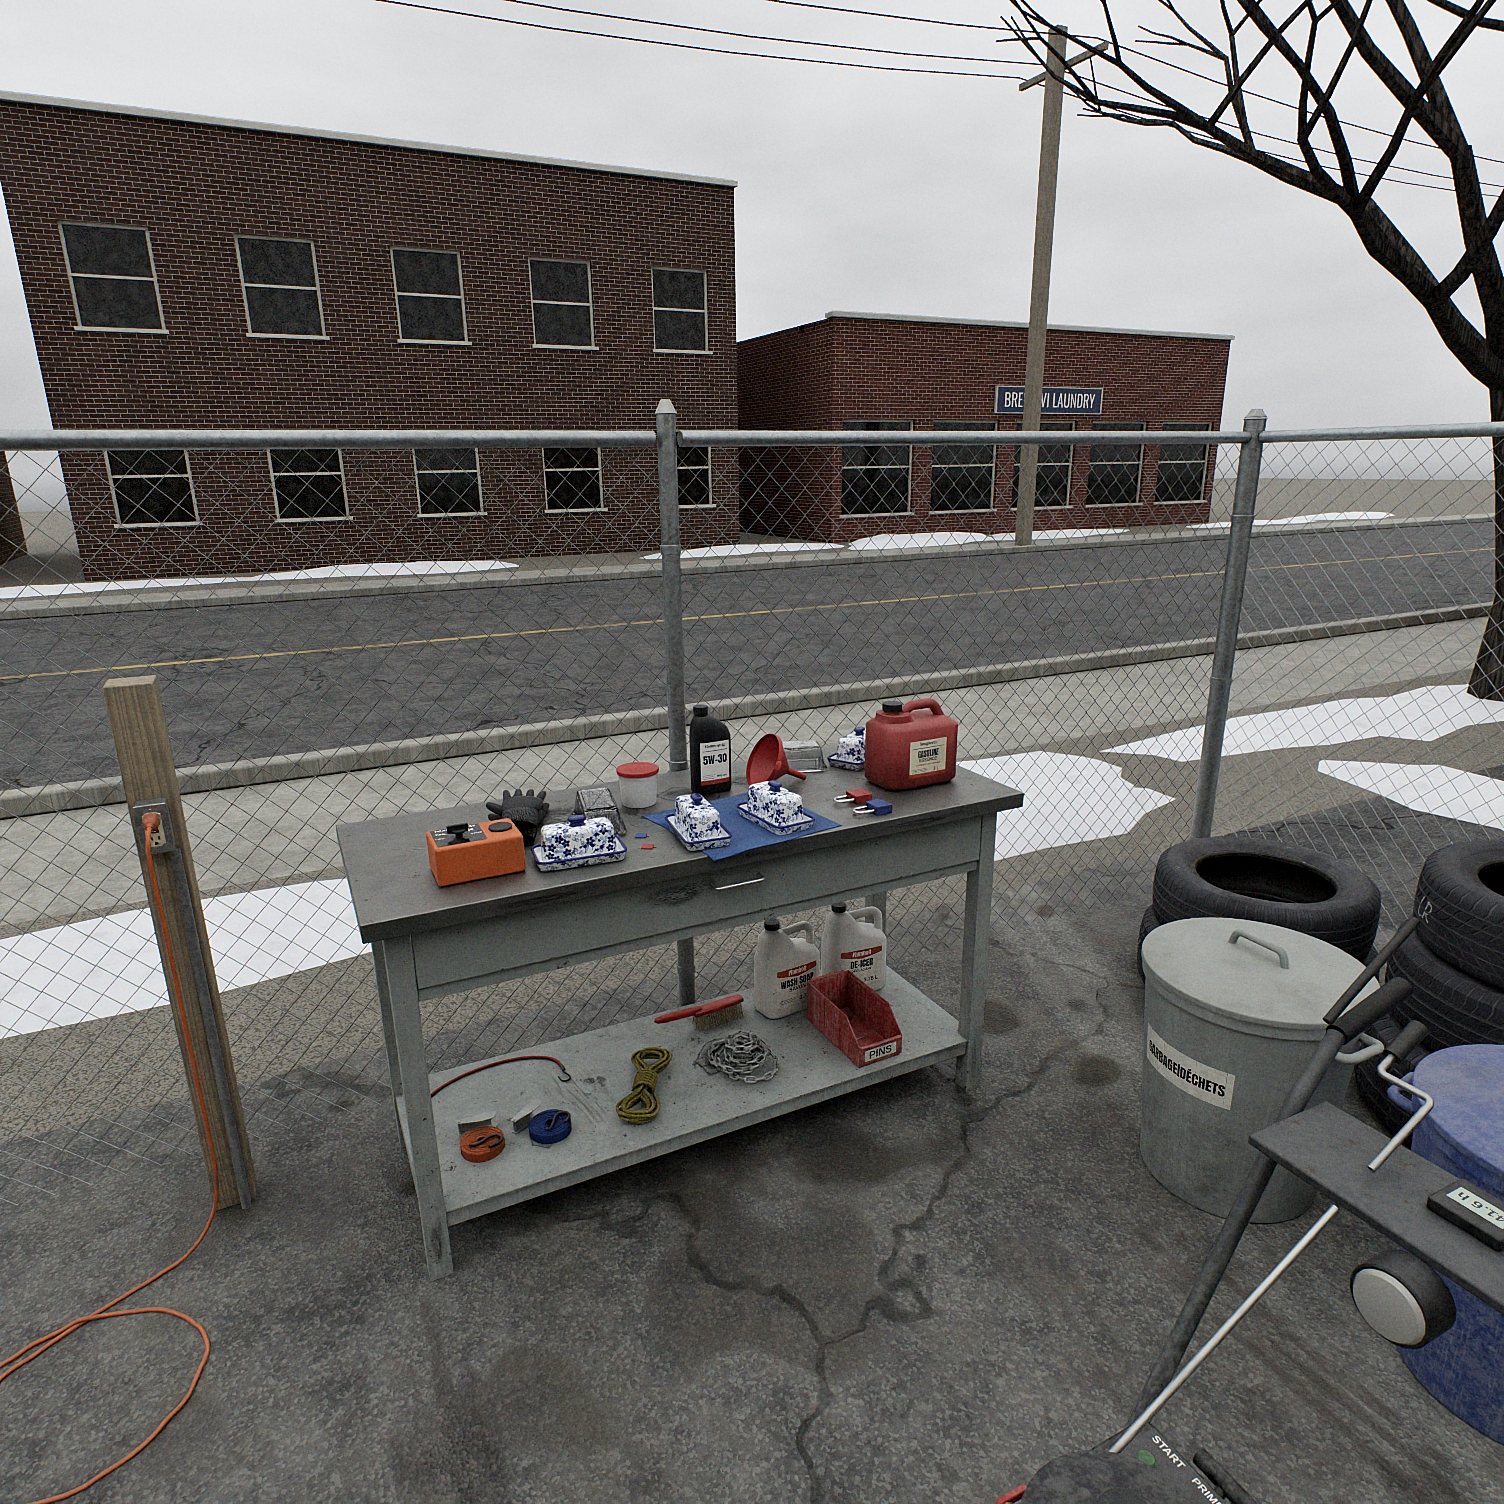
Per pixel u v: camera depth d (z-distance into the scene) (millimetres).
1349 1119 1312
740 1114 2413
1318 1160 1237
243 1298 2100
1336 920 2842
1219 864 3470
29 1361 1959
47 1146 2584
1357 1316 2018
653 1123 2384
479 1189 2175
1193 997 2154
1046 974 3374
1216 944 2327
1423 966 2459
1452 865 2492
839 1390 1873
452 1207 2123
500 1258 2197
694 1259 2186
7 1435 1809
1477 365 6099
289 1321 2042
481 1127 2342
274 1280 2146
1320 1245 2200
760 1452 1758
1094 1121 2622
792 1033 2752
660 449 2492
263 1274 2162
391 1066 2485
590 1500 1680
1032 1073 2831
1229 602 3585
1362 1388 1862
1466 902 2345
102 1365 1948
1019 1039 2998
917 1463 1734
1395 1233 1122
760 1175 2441
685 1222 2293
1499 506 6656
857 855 2358
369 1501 1684
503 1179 2204
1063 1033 3026
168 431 2018
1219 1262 1320
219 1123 2298
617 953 2142
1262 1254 2178
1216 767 3769
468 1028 3099
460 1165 2250
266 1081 2845
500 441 2306
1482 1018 2304
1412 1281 1069
